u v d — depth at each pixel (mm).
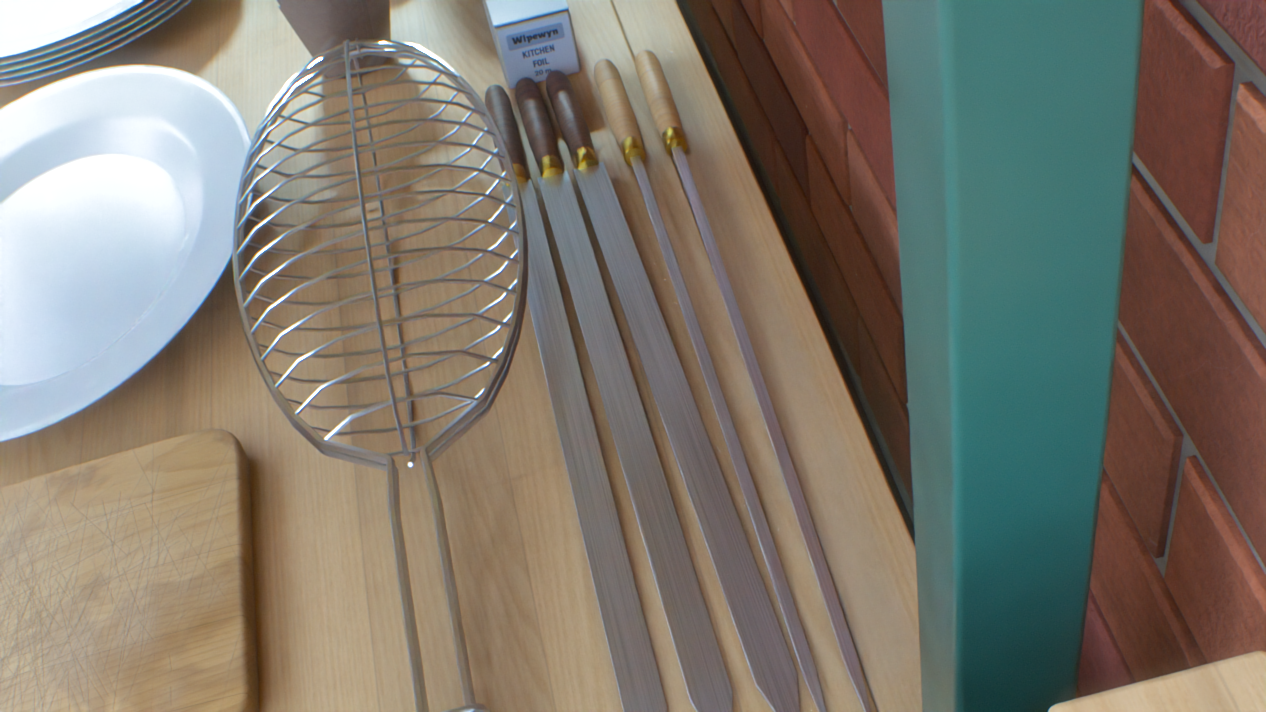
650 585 688
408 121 821
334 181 917
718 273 801
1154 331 515
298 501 751
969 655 484
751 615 667
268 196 814
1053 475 426
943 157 338
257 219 851
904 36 339
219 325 846
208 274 829
